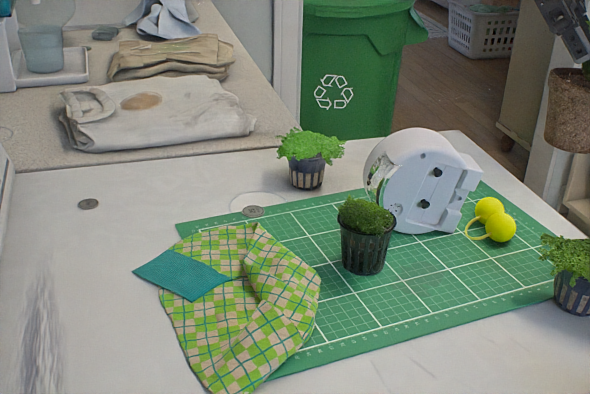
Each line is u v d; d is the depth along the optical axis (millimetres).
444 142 661
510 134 2888
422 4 5324
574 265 557
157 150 849
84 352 531
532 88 2715
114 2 1681
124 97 947
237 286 602
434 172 652
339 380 513
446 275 629
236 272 616
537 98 2691
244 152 851
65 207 723
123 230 686
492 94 3625
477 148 880
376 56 2465
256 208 722
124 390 498
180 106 919
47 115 936
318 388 505
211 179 786
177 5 1278
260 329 517
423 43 4408
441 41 4458
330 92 2495
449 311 584
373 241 601
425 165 646
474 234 693
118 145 834
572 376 523
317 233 686
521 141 2816
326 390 503
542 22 2605
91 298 590
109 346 538
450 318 576
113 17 1695
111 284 608
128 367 519
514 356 541
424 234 690
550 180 2471
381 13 2349
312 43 2414
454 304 592
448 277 627
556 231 707
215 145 867
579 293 570
